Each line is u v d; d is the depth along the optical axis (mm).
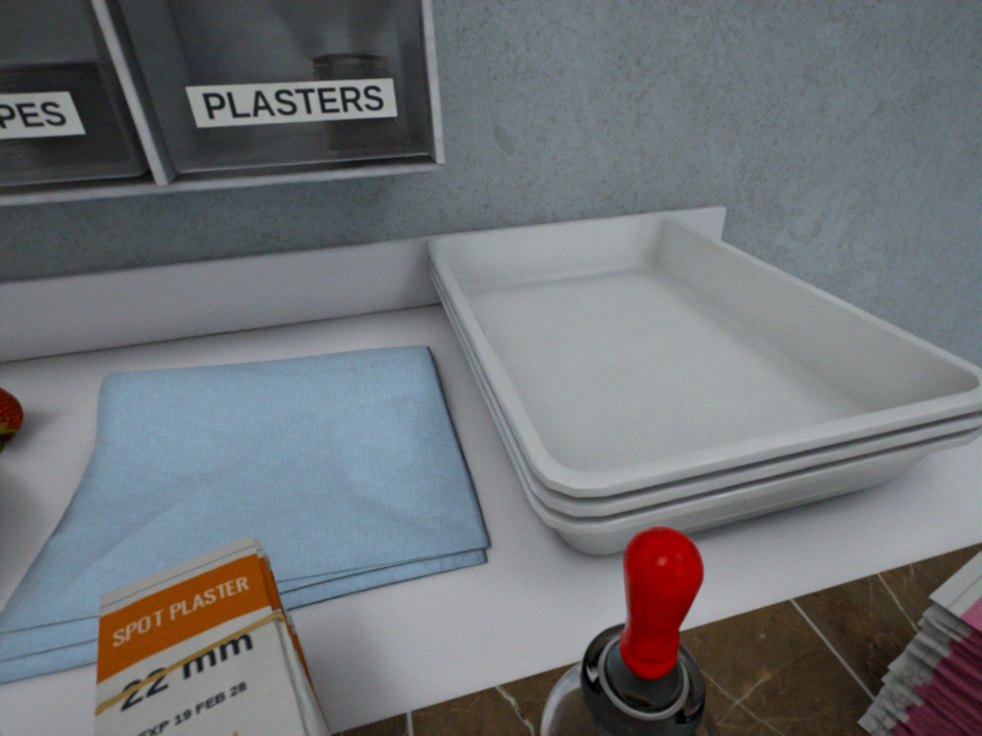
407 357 347
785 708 183
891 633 204
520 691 190
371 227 442
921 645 153
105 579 230
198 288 416
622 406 300
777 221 547
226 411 308
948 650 145
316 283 439
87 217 386
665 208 505
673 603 93
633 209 497
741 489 210
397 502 266
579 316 400
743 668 194
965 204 603
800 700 185
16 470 301
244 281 423
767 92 476
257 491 274
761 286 360
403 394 321
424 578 233
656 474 192
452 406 343
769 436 207
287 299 439
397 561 235
